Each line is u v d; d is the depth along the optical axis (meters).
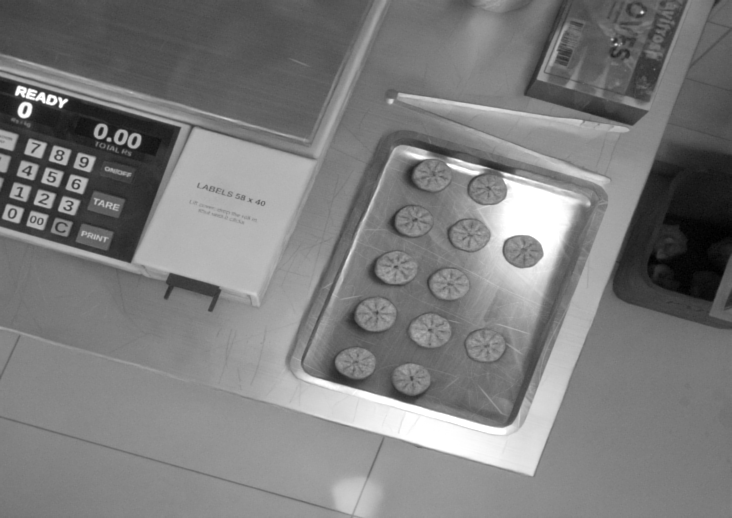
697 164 2.049
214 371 1.214
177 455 2.062
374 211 1.245
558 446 2.098
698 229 2.168
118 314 1.218
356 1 1.154
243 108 1.131
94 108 1.147
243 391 1.212
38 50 1.130
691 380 2.129
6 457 2.047
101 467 2.052
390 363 1.221
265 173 1.131
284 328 1.224
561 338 1.238
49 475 2.046
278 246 1.122
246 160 1.132
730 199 1.985
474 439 1.216
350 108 1.265
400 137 1.232
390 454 2.081
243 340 1.220
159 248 1.114
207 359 1.215
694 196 2.017
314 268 1.236
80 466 2.051
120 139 1.152
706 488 2.100
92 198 1.163
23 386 2.067
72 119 1.151
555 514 2.079
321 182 1.251
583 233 1.237
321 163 1.224
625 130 1.265
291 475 2.067
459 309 1.233
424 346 1.213
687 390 2.126
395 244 1.240
